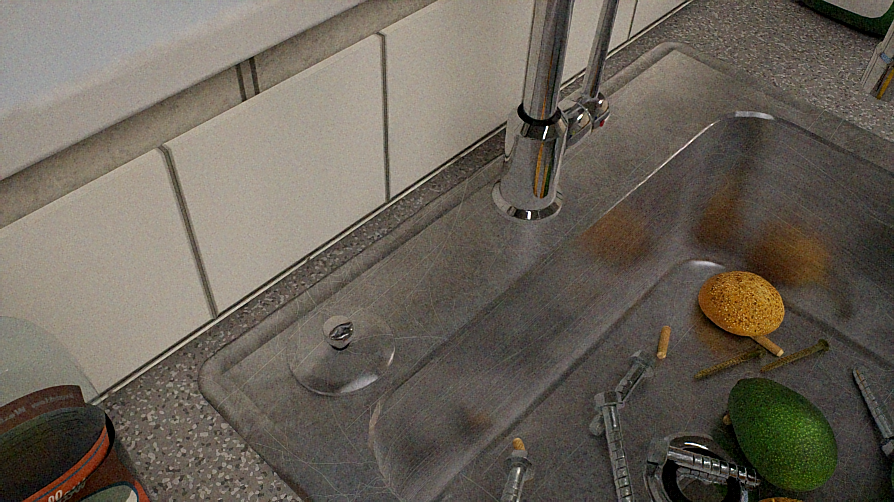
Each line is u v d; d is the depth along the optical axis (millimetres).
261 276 531
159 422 474
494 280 552
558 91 526
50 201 387
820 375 715
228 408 477
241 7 380
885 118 691
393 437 520
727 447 662
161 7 376
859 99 709
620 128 667
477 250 570
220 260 492
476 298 541
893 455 651
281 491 447
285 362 502
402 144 569
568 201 607
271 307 534
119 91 352
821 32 780
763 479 646
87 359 454
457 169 631
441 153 614
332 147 513
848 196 674
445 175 626
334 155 519
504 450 656
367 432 471
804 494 638
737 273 748
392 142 558
